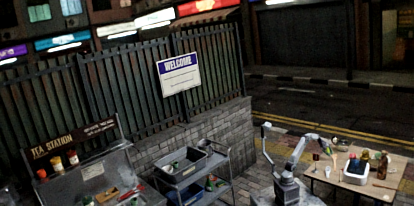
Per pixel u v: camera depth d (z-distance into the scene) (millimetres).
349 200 2744
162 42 2706
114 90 2442
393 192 1760
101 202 2122
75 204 2130
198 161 2411
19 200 1610
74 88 2203
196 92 3153
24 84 1896
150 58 2656
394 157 2169
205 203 2459
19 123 1919
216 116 3250
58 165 1867
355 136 4091
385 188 1824
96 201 2144
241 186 3443
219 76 3344
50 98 2053
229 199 3223
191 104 3098
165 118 2895
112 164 2336
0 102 1803
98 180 2258
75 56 2130
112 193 2187
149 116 2765
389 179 1909
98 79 2343
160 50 2722
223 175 3488
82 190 2171
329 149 2339
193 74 2983
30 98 1941
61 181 2030
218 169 3410
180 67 2850
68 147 2205
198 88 3137
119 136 2537
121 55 2441
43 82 1997
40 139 2031
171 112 2932
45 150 1916
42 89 2017
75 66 2163
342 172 2153
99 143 2424
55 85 2068
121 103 2531
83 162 1999
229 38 3408
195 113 3165
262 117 5645
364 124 4421
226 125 3392
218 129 3305
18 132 1903
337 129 4462
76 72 2176
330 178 2114
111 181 2355
